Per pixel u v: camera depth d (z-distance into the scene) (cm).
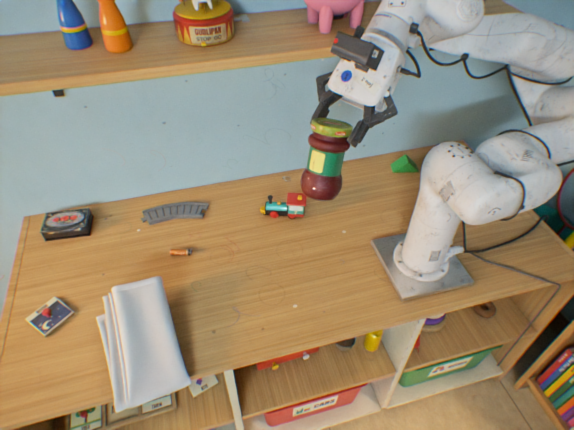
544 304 113.5
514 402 137.0
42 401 77.1
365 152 128.3
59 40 79.5
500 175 77.4
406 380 127.3
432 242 88.0
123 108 97.6
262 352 84.0
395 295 93.8
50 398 77.5
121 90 94.6
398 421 132.4
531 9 109.9
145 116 100.5
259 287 94.9
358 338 116.0
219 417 101.2
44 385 79.1
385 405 126.2
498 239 105.8
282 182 120.5
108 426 98.4
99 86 92.7
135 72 71.9
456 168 74.7
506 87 126.0
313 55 78.8
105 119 98.3
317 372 109.1
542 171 72.0
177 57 75.1
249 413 101.8
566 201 139.7
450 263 98.6
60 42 78.9
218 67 75.4
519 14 74.7
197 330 87.3
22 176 102.4
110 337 81.3
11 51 75.9
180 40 79.2
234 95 103.1
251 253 101.9
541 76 82.4
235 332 87.0
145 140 104.8
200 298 92.8
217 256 101.1
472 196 71.1
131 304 83.9
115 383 76.0
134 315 82.8
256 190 117.9
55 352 83.7
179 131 105.7
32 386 79.0
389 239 103.7
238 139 112.2
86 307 90.9
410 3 66.4
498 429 131.2
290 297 93.2
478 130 135.4
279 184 119.8
